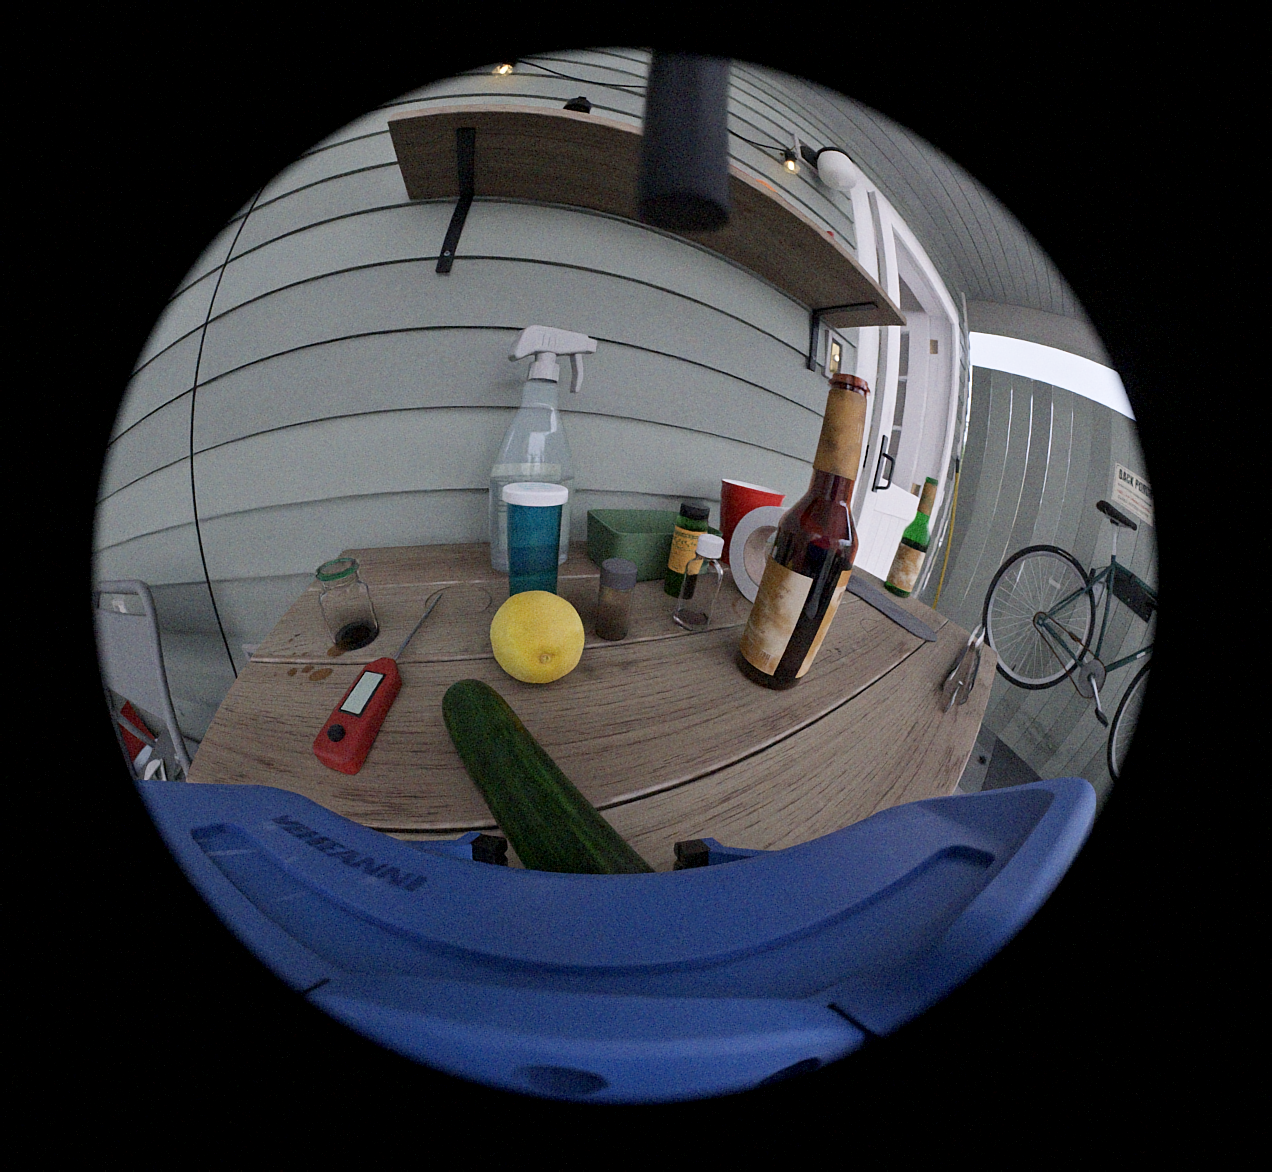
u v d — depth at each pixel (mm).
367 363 263
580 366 295
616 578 228
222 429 169
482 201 195
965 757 127
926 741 153
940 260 425
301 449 267
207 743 55
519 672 170
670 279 345
